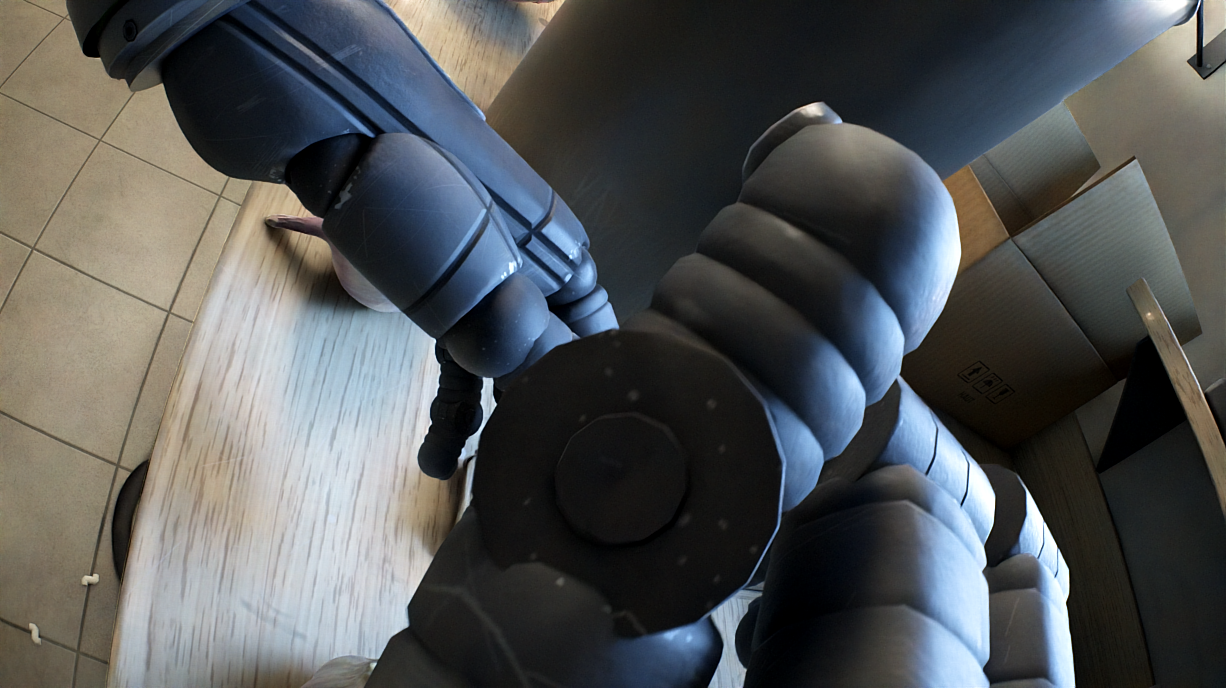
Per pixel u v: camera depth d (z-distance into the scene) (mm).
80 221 1000
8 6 1007
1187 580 483
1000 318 490
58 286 922
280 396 211
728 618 290
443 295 115
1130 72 695
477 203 117
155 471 170
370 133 110
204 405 190
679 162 257
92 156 1067
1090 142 731
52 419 828
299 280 238
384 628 194
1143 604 514
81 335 923
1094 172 667
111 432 895
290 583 182
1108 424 619
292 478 200
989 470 57
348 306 247
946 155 244
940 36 192
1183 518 511
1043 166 653
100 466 857
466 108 126
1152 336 387
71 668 674
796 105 226
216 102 101
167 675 142
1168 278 449
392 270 113
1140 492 563
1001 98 213
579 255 139
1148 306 396
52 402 839
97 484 841
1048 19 178
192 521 170
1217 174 567
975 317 487
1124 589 521
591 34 260
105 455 871
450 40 384
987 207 444
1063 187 678
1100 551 559
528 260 131
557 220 134
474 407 192
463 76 372
